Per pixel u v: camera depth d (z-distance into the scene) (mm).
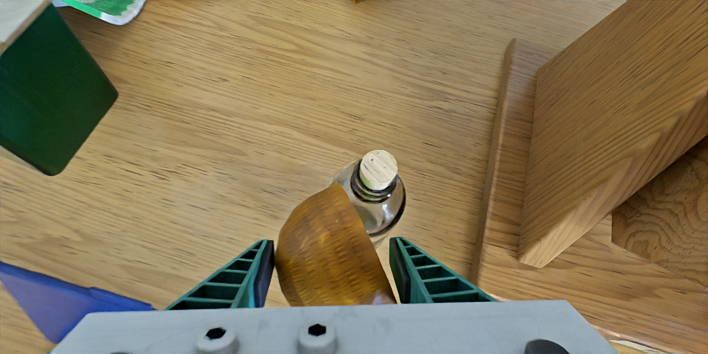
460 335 65
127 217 251
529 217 247
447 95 308
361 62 312
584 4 359
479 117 304
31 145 225
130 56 294
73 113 245
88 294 158
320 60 309
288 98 294
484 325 67
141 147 269
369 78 307
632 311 243
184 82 290
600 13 357
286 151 278
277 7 324
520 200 264
